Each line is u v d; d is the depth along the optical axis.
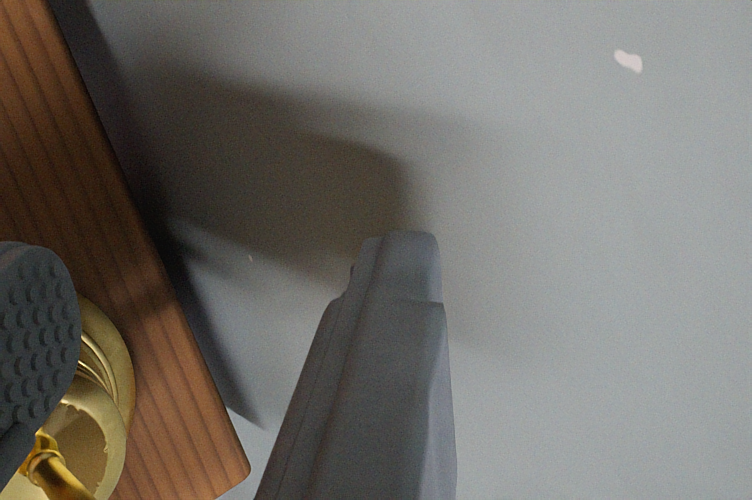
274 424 0.310
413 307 0.115
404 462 0.089
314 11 0.171
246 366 0.306
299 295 0.240
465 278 0.171
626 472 0.158
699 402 0.135
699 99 0.111
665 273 0.129
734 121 0.108
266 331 0.274
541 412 0.172
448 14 0.141
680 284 0.127
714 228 0.118
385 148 0.173
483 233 0.160
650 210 0.125
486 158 0.149
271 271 0.248
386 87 0.163
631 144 0.123
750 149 0.108
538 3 0.124
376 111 0.169
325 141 0.190
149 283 0.268
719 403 0.132
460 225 0.164
